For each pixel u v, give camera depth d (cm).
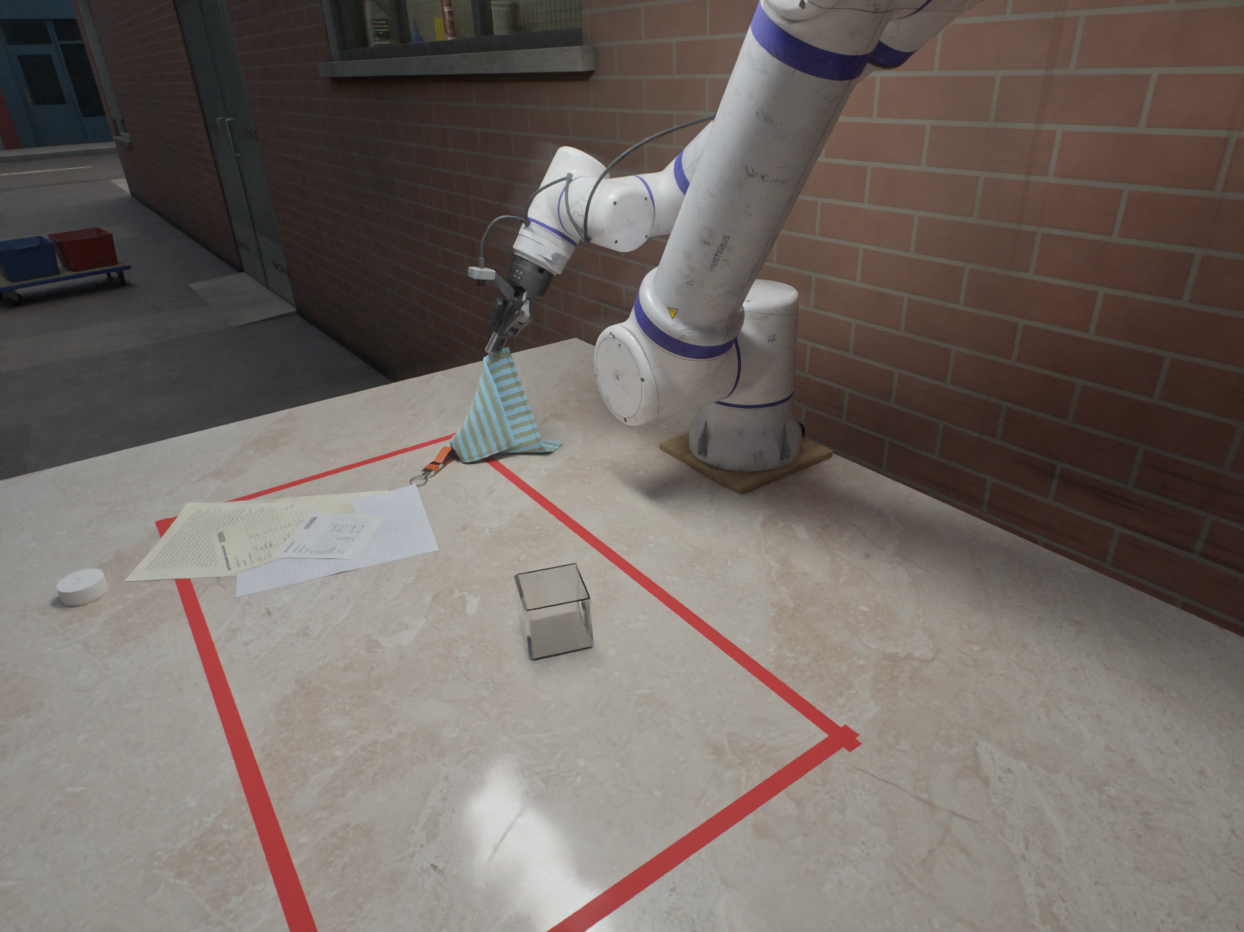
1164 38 104.9
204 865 71.7
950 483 152.9
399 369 397.7
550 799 76.7
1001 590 103.3
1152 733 81.2
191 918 67.3
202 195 682.5
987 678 89.1
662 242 201.4
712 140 91.7
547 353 193.9
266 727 86.6
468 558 114.7
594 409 161.8
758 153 87.6
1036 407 134.4
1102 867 68.3
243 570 113.7
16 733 87.2
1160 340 116.1
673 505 126.0
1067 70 115.3
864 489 128.3
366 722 86.7
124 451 152.2
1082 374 126.6
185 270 669.6
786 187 91.3
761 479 129.9
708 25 167.7
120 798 78.8
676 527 120.1
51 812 77.6
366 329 421.9
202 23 510.1
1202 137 104.8
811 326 169.5
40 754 84.3
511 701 88.7
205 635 101.2
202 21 508.6
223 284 613.8
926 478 157.2
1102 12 109.7
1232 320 108.2
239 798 78.2
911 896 66.6
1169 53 105.0
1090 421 127.8
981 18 122.8
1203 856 68.8
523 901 67.5
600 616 101.6
